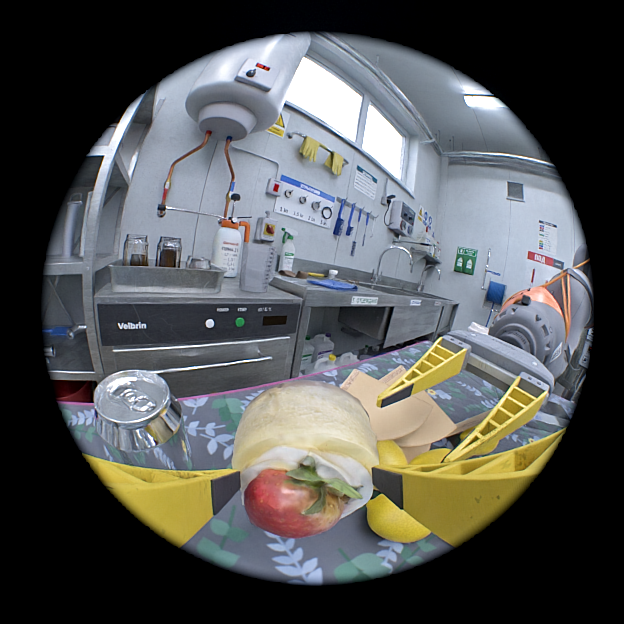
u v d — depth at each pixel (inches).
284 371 27.65
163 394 4.09
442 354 6.97
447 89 42.98
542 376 4.13
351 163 55.32
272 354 25.52
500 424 3.68
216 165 33.57
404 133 75.11
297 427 2.98
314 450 2.72
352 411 3.68
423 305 58.54
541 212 58.24
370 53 36.52
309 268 56.08
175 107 22.26
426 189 90.51
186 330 18.30
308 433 2.89
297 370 32.20
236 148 34.20
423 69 36.95
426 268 108.82
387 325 50.68
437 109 59.40
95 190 11.34
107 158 10.74
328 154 49.30
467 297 95.68
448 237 101.83
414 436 8.52
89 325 14.73
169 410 3.80
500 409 3.77
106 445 2.38
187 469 4.00
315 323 64.60
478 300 91.09
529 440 8.23
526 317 6.61
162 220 30.71
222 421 9.26
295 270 53.33
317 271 58.20
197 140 28.89
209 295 19.88
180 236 34.03
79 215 18.30
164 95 18.95
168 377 17.42
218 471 2.29
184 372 18.53
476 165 81.65
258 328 23.83
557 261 55.18
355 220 63.32
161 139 24.11
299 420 3.11
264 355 24.75
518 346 6.06
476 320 91.96
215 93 17.07
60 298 18.89
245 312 22.19
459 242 97.27
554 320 6.40
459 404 13.90
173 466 3.44
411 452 8.43
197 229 35.82
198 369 17.86
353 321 57.33
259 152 38.05
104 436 2.36
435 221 106.17
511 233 74.33
